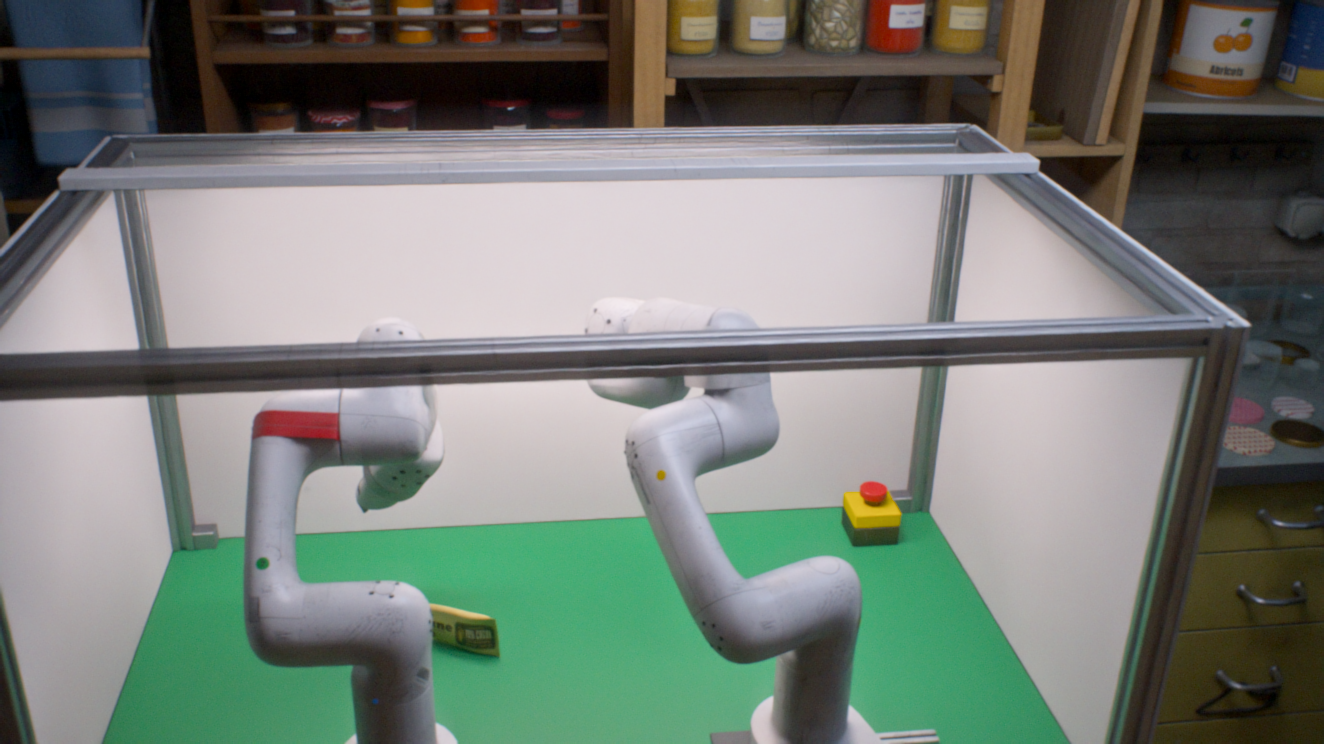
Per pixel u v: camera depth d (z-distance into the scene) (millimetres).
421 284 1756
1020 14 1898
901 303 1861
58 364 1020
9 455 1240
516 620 1718
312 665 1235
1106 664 1426
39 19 1851
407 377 1059
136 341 1701
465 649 1660
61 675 1363
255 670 1614
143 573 1693
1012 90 1946
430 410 1450
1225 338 1151
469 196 1712
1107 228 1374
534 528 1924
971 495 1811
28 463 1290
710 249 1788
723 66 1877
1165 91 2192
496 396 1842
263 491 1255
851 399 1919
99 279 1549
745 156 1737
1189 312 1174
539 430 1874
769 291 1827
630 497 1942
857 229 1803
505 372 1069
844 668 1316
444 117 2207
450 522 1921
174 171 1437
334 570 1815
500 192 1715
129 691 1573
